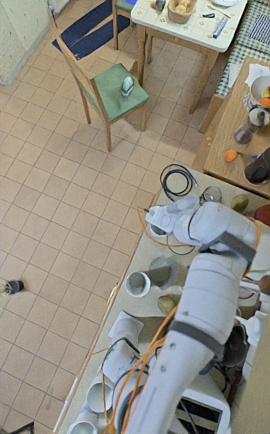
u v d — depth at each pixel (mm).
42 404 1558
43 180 1942
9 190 1918
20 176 1949
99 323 1686
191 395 645
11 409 1547
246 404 318
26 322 1680
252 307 881
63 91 2155
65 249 1809
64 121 2079
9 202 1896
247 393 326
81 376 819
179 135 2059
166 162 1995
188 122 2092
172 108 2125
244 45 1746
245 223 314
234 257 295
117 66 1685
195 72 2226
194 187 994
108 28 2333
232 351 643
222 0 1450
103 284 1751
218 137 1097
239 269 279
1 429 1514
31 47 2206
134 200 1911
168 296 851
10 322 1679
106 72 1671
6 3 1763
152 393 207
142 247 930
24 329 1669
